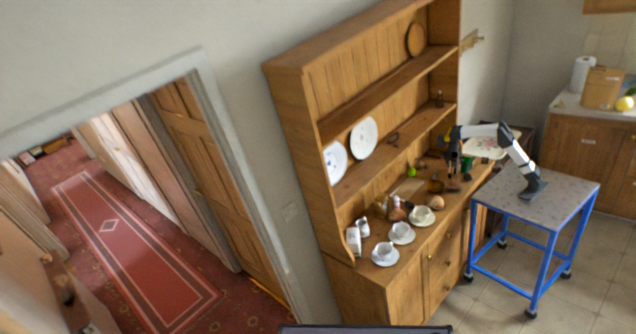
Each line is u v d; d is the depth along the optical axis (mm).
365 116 1509
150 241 3895
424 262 1907
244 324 2714
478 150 2549
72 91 935
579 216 2719
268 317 2709
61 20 873
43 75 883
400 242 1811
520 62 2942
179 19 1065
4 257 1923
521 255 2577
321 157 1387
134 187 4578
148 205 4553
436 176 2179
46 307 1925
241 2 1184
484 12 2434
